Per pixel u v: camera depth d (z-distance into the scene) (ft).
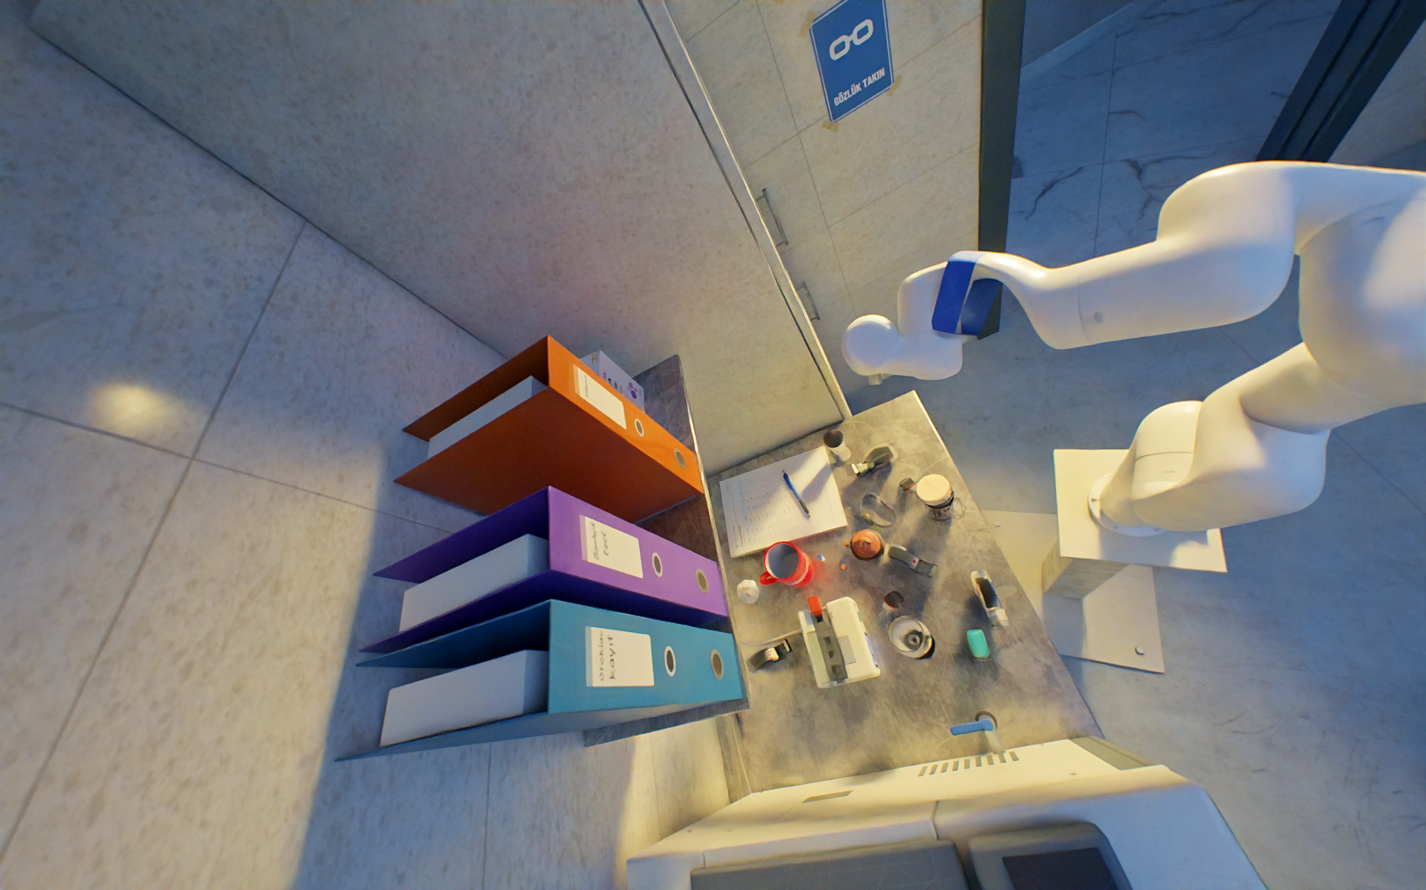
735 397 3.159
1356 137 4.796
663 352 2.673
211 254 1.413
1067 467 2.989
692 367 2.826
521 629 1.203
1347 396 1.354
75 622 0.927
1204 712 4.091
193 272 1.351
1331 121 4.516
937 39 3.389
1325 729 3.753
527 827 1.586
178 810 0.949
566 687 0.980
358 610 1.387
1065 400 5.600
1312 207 1.283
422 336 2.036
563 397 1.418
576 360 1.583
